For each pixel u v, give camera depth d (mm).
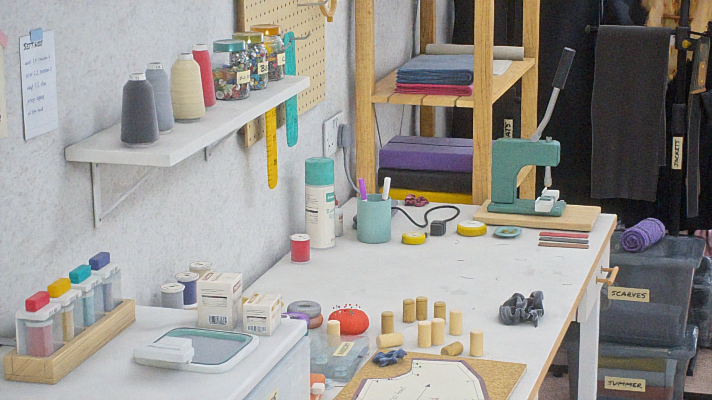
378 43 4056
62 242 2373
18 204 2230
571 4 4641
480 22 3674
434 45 4344
